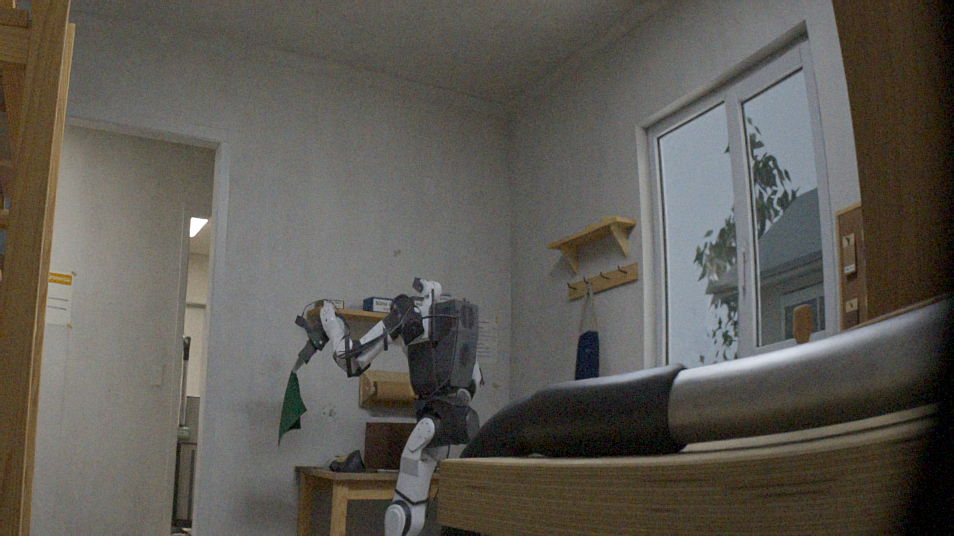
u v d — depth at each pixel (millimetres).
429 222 4081
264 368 3728
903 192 285
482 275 4085
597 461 306
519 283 4024
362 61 4057
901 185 287
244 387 3688
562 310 3565
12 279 847
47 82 903
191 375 8880
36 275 854
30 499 1657
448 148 4206
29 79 900
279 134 4005
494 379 3968
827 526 147
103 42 3917
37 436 4754
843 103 1742
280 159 3977
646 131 3109
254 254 3841
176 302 5128
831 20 1805
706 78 2584
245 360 3718
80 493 4730
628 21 3160
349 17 3644
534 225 3935
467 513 400
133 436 4880
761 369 239
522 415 431
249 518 3552
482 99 4273
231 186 3892
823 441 176
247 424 3652
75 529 4671
